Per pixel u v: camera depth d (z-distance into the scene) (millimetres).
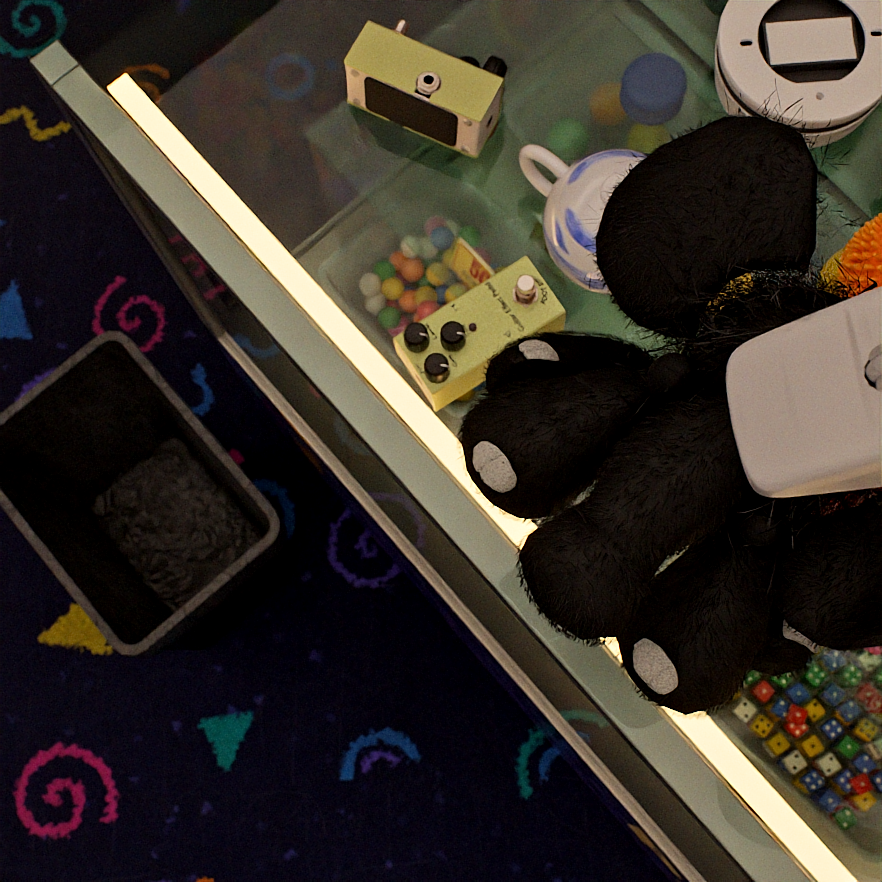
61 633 1671
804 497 389
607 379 437
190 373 1749
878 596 386
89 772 1626
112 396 1539
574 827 1578
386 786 1602
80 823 1611
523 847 1575
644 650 429
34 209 1822
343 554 1677
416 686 1630
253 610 1665
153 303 1777
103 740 1635
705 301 402
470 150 790
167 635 1360
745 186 404
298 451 1714
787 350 278
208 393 1741
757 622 425
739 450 294
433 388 726
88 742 1635
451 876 1572
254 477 1708
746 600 424
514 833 1580
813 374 272
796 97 746
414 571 1342
